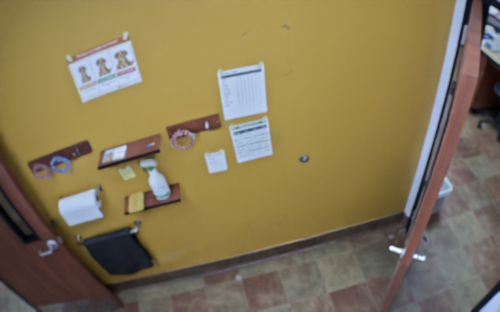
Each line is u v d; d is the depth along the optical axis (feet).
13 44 2.907
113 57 3.971
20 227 5.221
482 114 13.241
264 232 8.156
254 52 4.821
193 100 5.048
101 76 4.086
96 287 6.699
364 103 6.253
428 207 4.127
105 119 4.620
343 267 8.903
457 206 10.237
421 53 5.761
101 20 3.486
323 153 6.872
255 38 4.653
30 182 4.672
